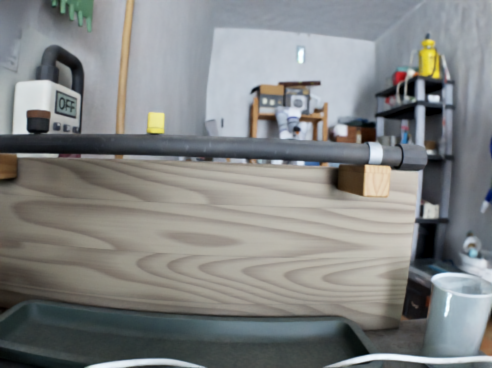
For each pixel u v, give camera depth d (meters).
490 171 2.106
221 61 4.236
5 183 0.287
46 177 0.288
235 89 4.269
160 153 0.236
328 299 0.301
